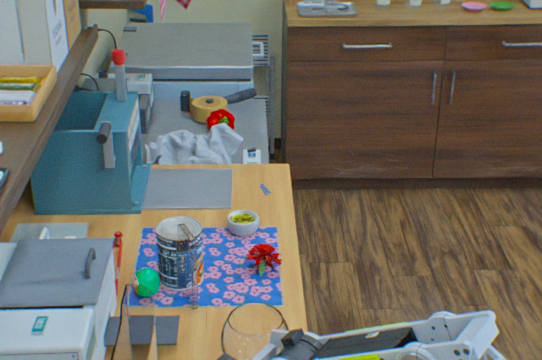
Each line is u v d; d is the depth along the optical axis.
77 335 1.298
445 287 3.204
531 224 3.632
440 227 3.602
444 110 3.689
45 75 1.676
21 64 1.699
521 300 3.137
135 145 1.988
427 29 3.531
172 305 1.616
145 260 1.755
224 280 1.690
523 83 3.646
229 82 3.010
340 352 0.933
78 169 1.877
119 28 3.726
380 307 3.086
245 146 2.625
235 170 2.133
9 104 1.512
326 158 3.774
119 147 1.856
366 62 3.585
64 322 1.327
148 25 3.401
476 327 0.841
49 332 1.305
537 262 3.367
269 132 4.257
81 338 1.292
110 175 1.885
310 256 3.389
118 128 1.855
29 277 1.424
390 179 3.894
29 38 1.675
